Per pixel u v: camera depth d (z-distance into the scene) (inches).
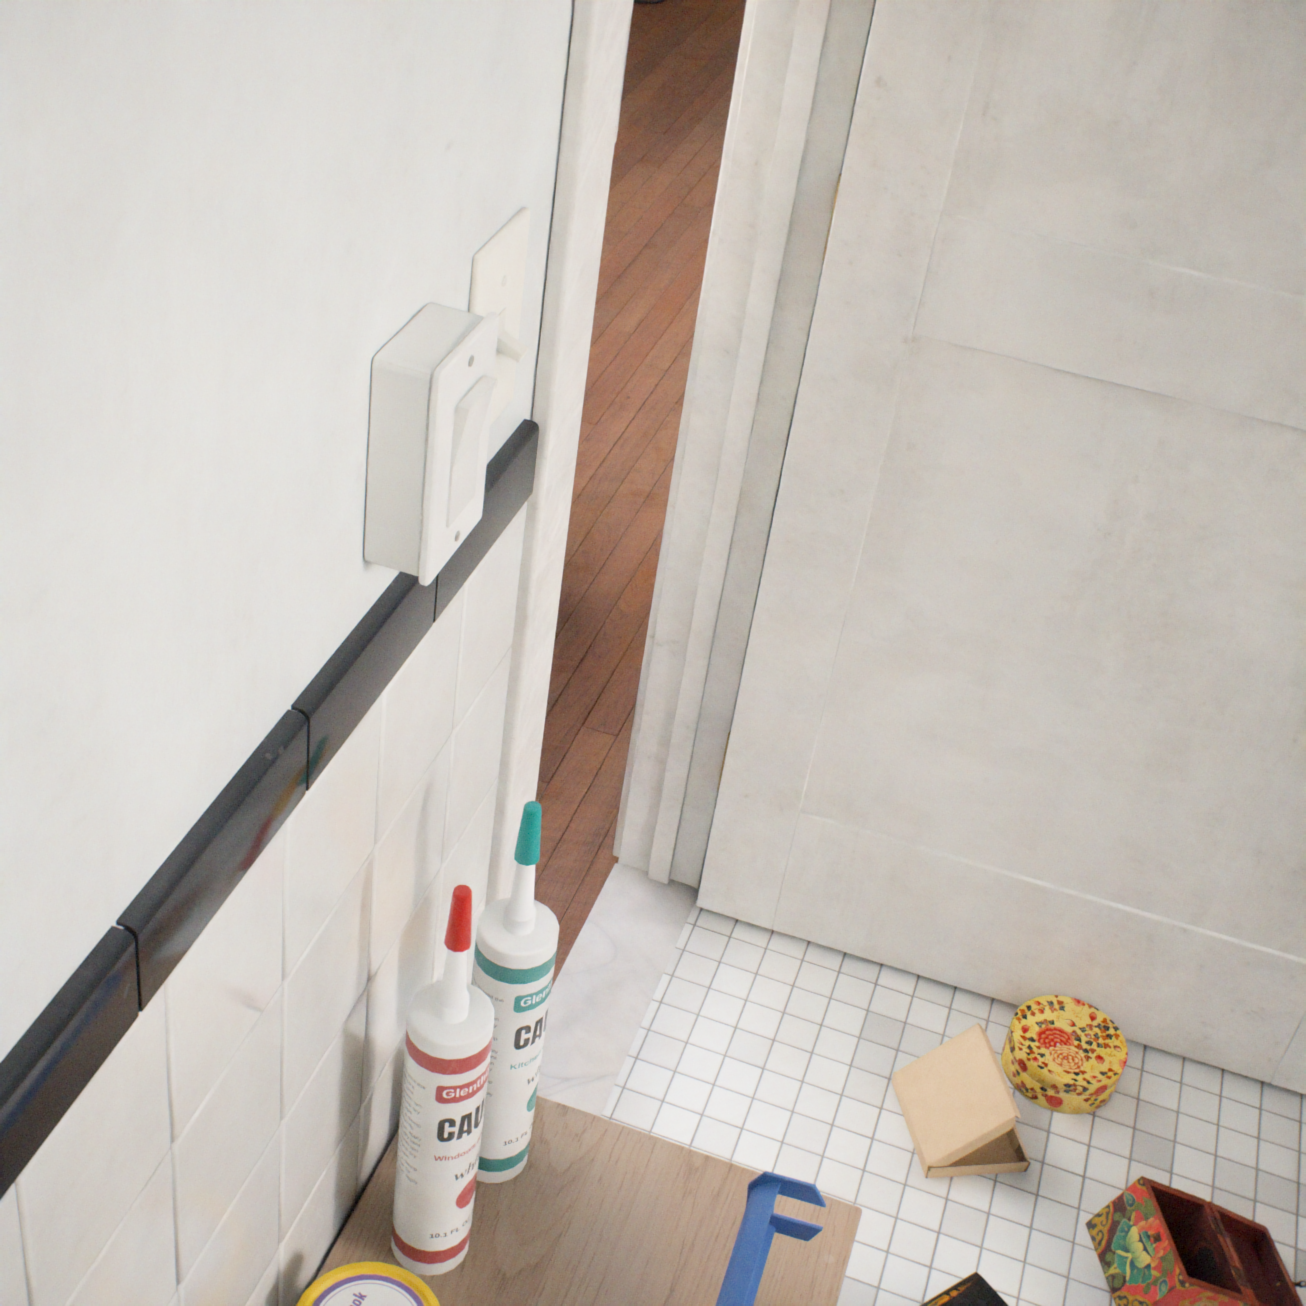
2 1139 26.11
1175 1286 79.67
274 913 34.87
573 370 43.36
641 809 101.03
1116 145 72.29
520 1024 44.23
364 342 31.72
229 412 27.36
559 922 99.72
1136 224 73.74
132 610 26.17
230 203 25.49
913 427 81.62
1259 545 79.71
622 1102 90.37
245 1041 35.45
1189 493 79.37
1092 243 74.70
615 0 38.15
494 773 48.41
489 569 42.34
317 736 33.98
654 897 101.83
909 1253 85.32
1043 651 85.91
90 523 24.27
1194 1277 83.91
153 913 29.03
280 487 30.01
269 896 34.32
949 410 80.65
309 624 33.06
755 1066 93.26
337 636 34.65
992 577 84.57
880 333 79.35
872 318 79.08
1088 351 76.97
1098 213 73.96
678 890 102.50
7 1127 26.15
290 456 30.04
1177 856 89.97
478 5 32.34
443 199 33.42
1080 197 73.83
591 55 37.75
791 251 80.50
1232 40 68.91
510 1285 45.48
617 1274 46.09
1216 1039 95.20
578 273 41.38
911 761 91.69
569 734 112.52
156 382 24.91
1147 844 90.12
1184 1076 96.10
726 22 225.11
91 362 23.11
